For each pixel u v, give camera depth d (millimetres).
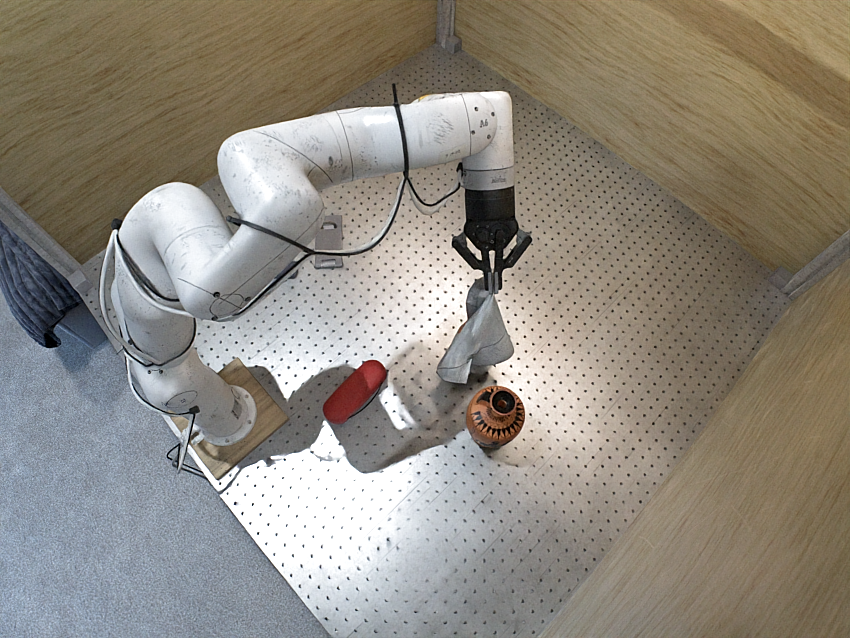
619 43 1152
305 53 1243
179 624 1474
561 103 1412
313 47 1248
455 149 597
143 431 1745
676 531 729
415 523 944
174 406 754
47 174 962
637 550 805
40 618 1449
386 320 1133
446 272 1193
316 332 1114
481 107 600
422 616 871
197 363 767
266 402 1026
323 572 899
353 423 1027
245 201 497
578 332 1134
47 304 1480
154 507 1631
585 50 1236
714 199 1232
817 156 967
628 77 1195
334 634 853
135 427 1750
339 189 1295
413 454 1003
